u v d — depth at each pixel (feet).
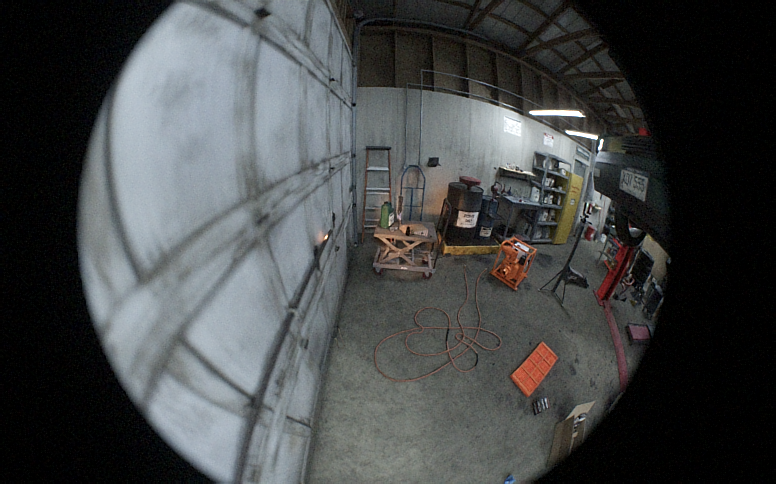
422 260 8.441
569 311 4.453
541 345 3.659
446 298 6.513
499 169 9.199
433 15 5.283
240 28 0.691
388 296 6.733
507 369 3.437
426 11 5.072
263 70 1.327
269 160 1.906
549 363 2.900
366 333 5.243
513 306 5.639
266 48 1.200
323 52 2.856
